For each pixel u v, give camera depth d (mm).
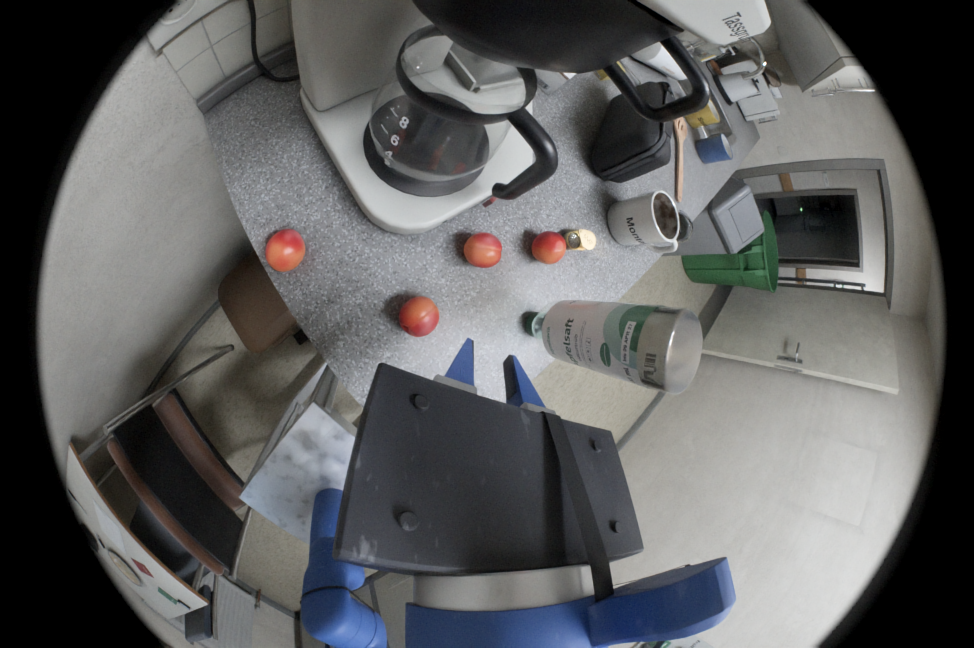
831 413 777
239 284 612
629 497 118
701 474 1247
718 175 624
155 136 106
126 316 270
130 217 152
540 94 350
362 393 304
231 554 314
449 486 86
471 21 66
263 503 387
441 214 278
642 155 311
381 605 967
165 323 498
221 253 561
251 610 633
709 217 1138
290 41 164
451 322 339
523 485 99
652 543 1089
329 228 269
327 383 566
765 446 1054
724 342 1720
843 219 2121
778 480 836
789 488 744
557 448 118
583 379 1628
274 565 944
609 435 148
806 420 919
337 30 104
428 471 86
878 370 477
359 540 58
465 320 346
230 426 878
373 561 56
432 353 334
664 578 58
